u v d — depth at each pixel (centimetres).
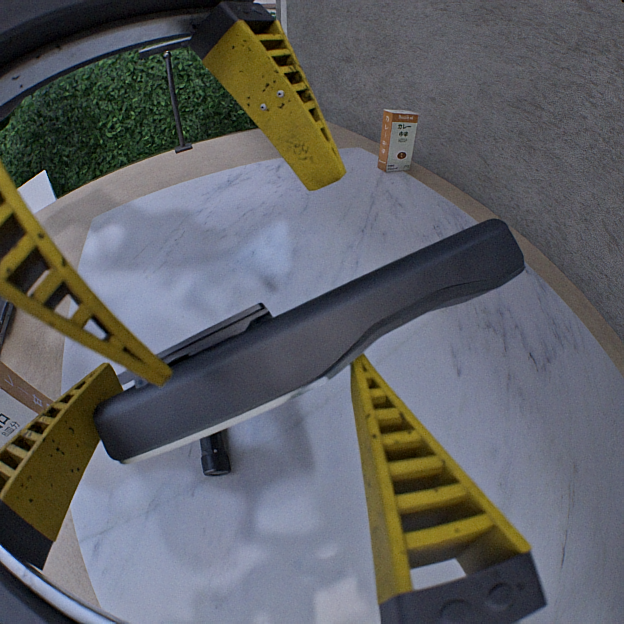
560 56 21.1
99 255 43.6
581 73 19.7
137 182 64.9
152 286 37.8
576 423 23.2
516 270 8.4
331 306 8.1
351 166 63.5
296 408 27.0
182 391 7.7
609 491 16.2
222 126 326.3
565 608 8.6
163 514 19.7
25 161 200.8
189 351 8.6
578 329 32.3
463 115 52.7
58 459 5.6
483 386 27.8
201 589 15.4
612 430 21.2
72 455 6.3
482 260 8.4
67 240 49.1
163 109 268.5
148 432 7.5
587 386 26.1
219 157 70.9
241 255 41.4
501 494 20.0
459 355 30.4
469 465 22.5
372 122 84.9
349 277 38.3
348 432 25.4
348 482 22.4
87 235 48.9
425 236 44.9
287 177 58.9
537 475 20.4
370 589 15.9
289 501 21.4
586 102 22.9
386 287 8.2
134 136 280.6
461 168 62.2
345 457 23.9
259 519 20.3
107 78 196.0
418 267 8.3
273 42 6.8
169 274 39.3
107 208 56.5
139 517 19.1
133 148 291.3
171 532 18.7
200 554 17.7
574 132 29.4
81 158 254.2
